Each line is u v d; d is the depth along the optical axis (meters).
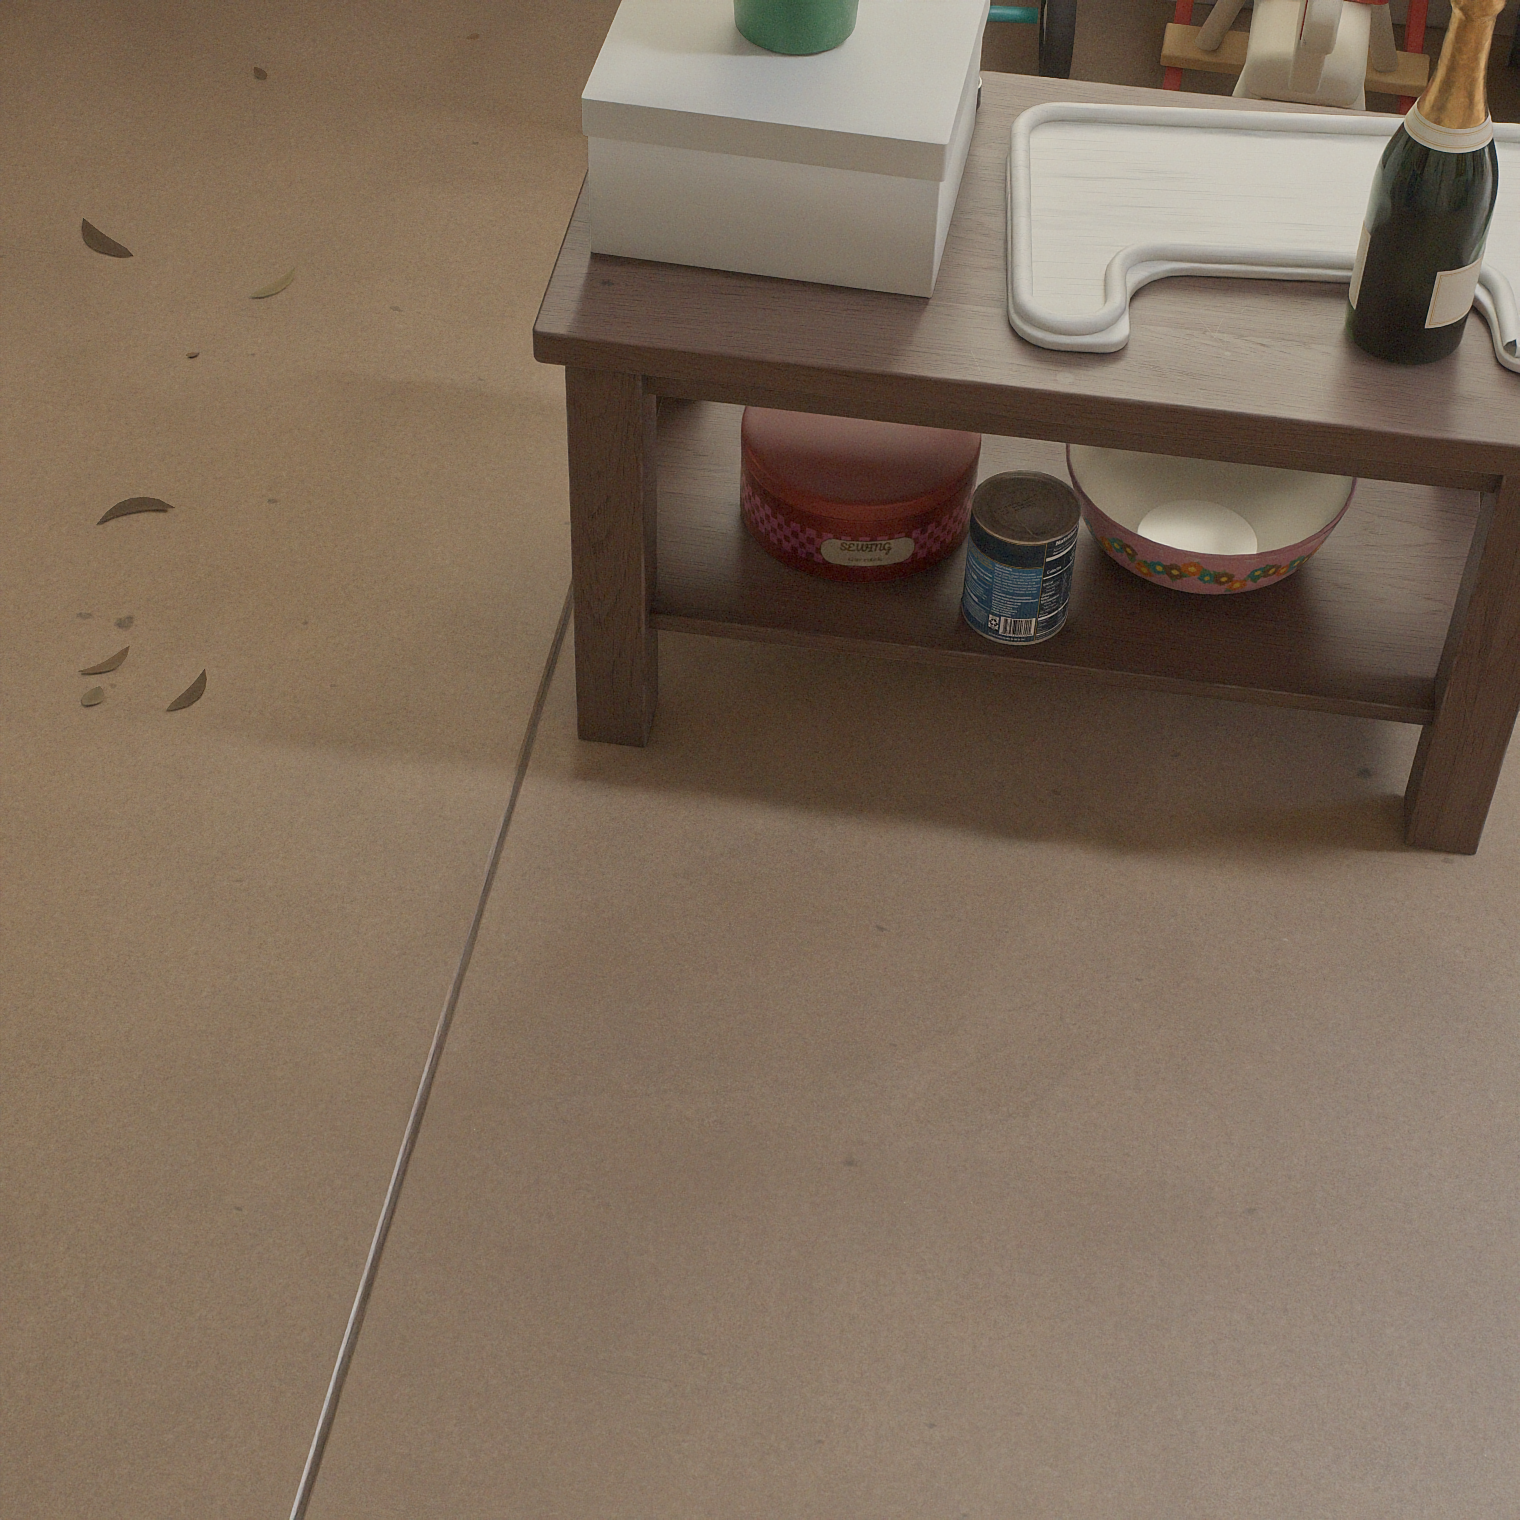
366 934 2.325
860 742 2.485
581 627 2.382
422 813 2.417
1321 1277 2.118
